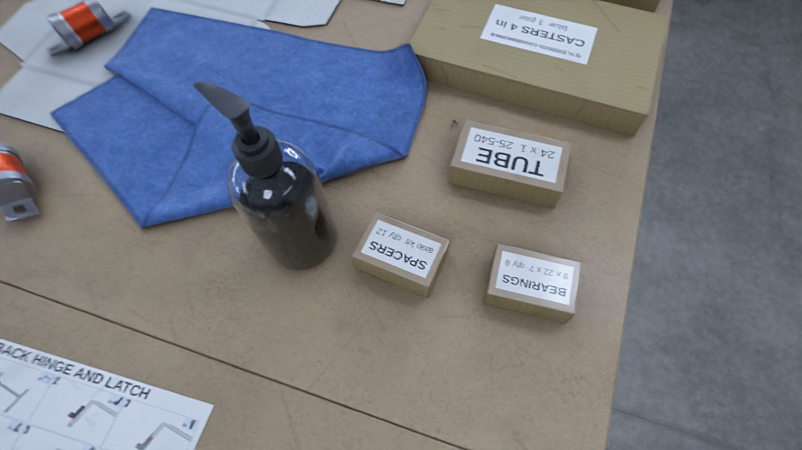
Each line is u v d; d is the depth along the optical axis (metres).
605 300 0.410
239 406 0.376
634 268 1.354
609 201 0.454
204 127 0.483
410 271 0.395
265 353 0.394
